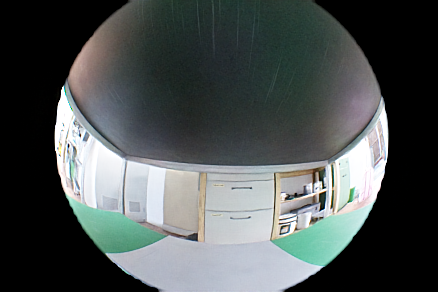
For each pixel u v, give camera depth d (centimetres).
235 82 21.8
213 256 17.7
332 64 11.0
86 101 18.0
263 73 19.1
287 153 54.6
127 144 54.7
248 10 7.8
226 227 69.1
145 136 44.1
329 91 18.0
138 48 12.2
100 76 13.3
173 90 23.6
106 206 47.4
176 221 109.7
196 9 7.7
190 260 13.7
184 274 6.6
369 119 15.0
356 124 24.3
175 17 8.5
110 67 12.9
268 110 28.4
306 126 32.8
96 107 23.5
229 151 53.4
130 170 103.0
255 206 75.9
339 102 19.4
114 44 7.7
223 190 82.5
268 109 28.1
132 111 29.1
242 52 15.6
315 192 87.3
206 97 25.8
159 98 25.5
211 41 13.9
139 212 99.5
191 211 117.0
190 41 13.7
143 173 129.3
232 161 66.6
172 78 20.6
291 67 16.4
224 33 12.5
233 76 20.5
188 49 15.1
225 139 43.4
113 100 23.2
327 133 35.1
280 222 71.3
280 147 48.2
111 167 71.7
